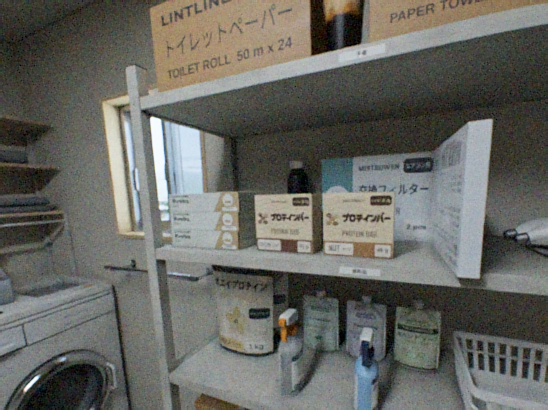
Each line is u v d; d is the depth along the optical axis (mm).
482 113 777
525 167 757
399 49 455
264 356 900
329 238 615
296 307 1120
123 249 1498
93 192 1526
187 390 1469
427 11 482
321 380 775
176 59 696
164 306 802
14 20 1392
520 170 763
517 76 563
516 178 769
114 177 1445
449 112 808
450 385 737
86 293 1401
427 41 438
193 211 746
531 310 803
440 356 866
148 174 736
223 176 1163
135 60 1257
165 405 851
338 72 520
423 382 752
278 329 1006
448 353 881
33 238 1734
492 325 849
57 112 1543
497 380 736
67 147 1556
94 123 1435
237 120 840
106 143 1411
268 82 558
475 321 866
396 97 670
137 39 1234
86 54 1378
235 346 915
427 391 718
